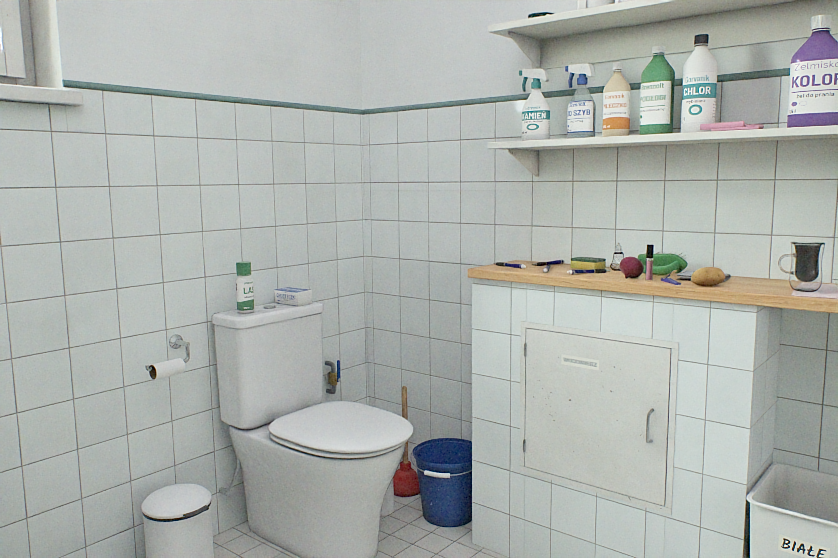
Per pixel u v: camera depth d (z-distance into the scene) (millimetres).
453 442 2678
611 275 2051
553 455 2141
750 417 1768
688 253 2096
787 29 1863
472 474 2355
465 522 2516
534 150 2346
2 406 1886
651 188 2144
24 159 1880
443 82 2598
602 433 2028
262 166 2492
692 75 1898
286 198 2588
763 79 1914
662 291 1852
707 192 2041
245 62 2411
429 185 2685
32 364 1937
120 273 2114
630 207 2193
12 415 1907
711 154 2022
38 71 2031
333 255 2797
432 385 2792
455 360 2703
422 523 2533
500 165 2474
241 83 2405
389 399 2951
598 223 2266
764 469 1938
